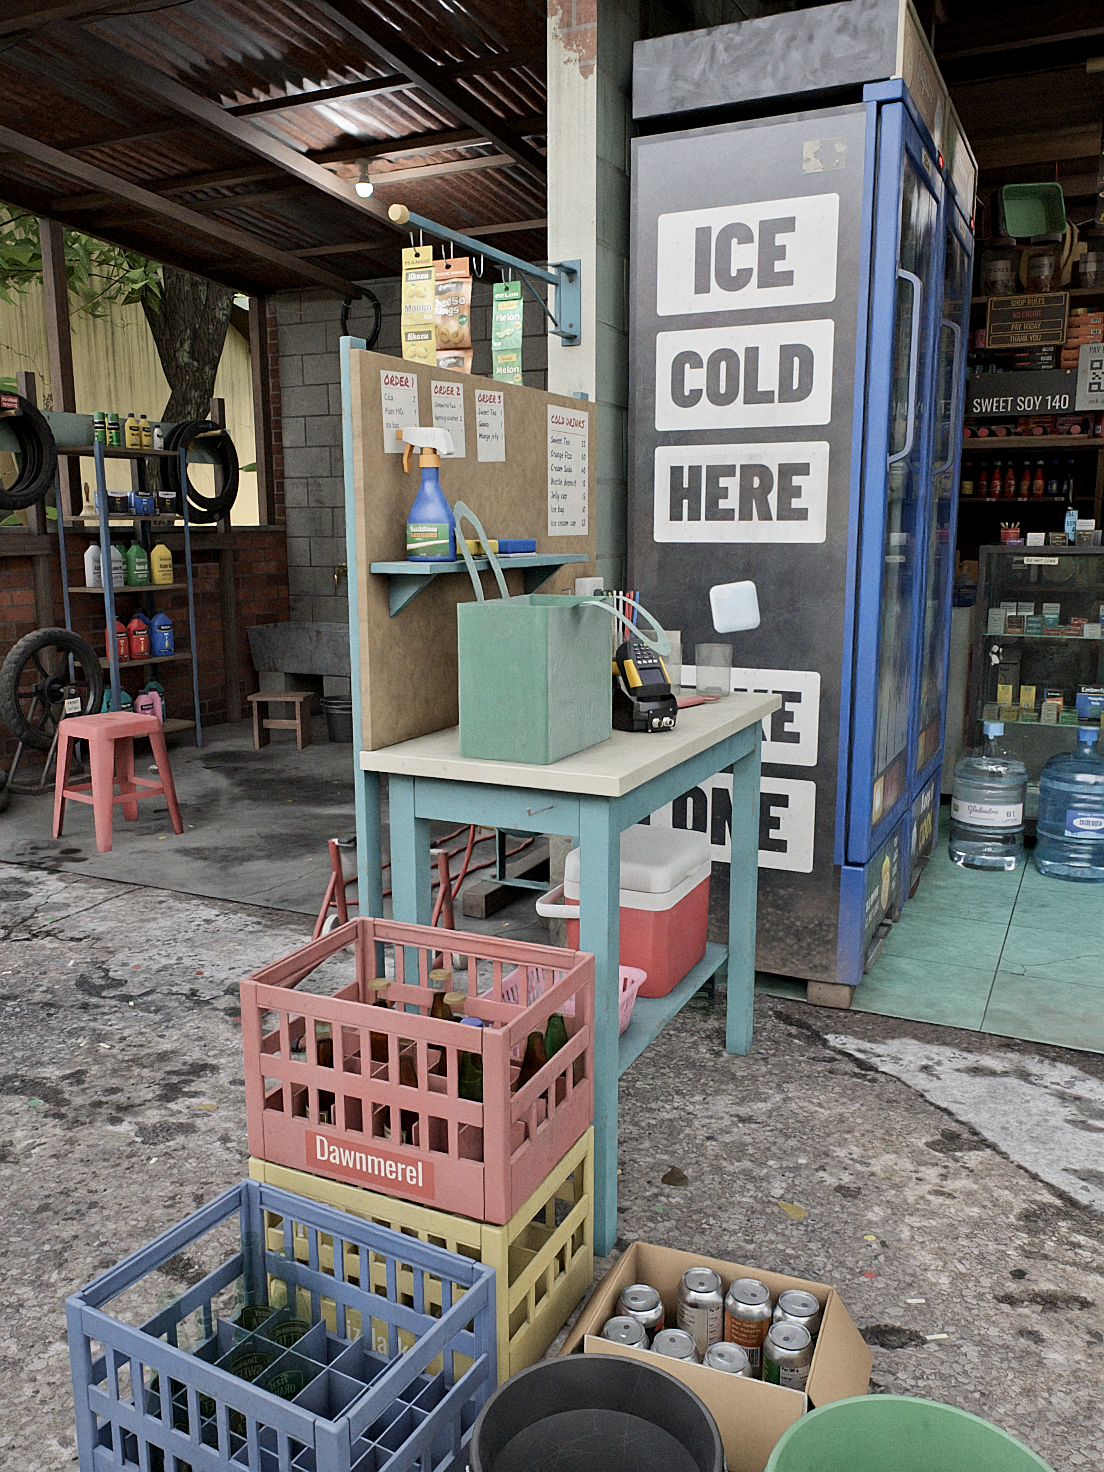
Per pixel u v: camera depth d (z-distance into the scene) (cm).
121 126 468.5
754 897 252.4
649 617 183.4
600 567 283.7
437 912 297.8
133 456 591.5
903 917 346.8
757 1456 139.7
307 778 538.8
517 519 225.3
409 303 214.3
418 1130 154.6
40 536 549.7
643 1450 132.0
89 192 545.8
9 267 740.9
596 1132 183.3
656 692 203.5
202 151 490.4
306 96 425.5
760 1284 161.6
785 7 386.6
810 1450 113.5
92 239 1057.0
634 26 277.1
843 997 280.2
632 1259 167.6
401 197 536.6
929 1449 115.4
